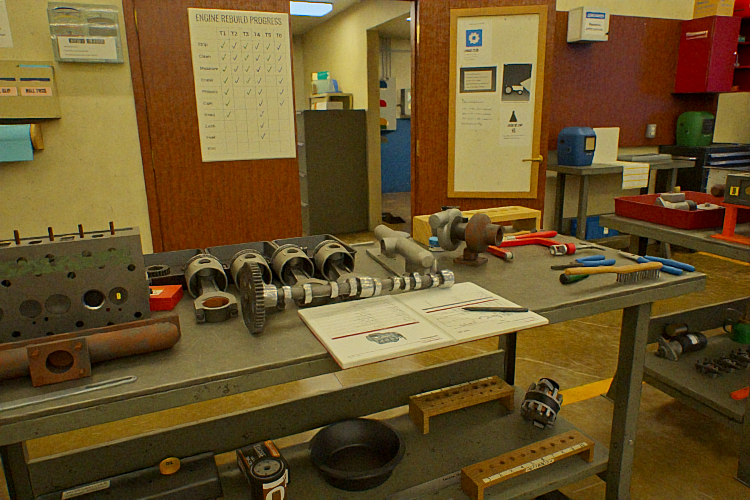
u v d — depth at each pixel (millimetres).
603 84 4383
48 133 3017
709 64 4330
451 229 1492
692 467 1901
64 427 799
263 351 963
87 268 1010
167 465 1457
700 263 4419
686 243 1815
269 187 3568
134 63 3089
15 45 2869
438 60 3701
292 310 1164
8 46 2858
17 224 3057
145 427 2203
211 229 3482
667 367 2139
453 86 3708
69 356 900
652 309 3416
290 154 3571
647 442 2049
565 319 1194
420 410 1722
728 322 2464
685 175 4626
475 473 1435
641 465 1917
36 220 3089
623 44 4371
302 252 1334
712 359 2201
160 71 3164
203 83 3268
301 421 1677
